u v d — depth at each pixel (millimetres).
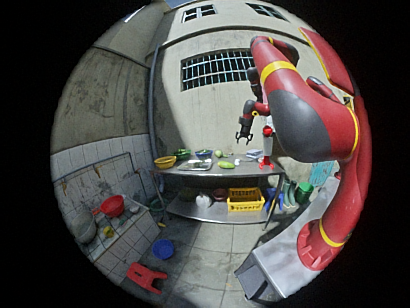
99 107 480
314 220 133
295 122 94
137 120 1160
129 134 1036
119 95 732
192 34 778
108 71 381
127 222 456
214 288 189
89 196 342
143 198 1204
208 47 865
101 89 415
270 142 583
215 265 425
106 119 628
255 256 133
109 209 494
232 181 1308
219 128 1176
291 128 103
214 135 1212
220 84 1024
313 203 209
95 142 510
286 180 1066
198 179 1431
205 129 1220
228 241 679
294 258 67
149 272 188
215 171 709
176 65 1051
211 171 716
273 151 1076
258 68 156
